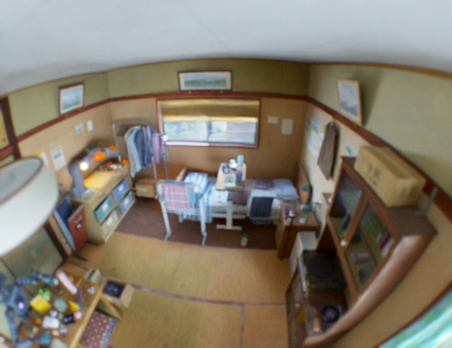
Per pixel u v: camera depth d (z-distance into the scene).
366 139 1.315
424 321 0.448
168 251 2.692
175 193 2.496
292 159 3.493
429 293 0.495
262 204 2.790
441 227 0.539
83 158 2.435
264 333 1.657
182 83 3.055
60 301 1.096
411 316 0.554
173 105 3.309
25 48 0.364
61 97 2.086
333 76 1.916
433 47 0.300
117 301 1.746
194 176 3.400
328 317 1.168
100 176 2.921
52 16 0.254
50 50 0.534
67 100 2.229
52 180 0.523
